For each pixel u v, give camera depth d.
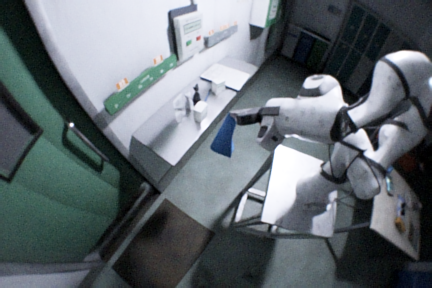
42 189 0.420
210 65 1.051
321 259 1.092
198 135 0.748
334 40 2.120
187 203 1.444
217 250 1.224
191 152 1.634
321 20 1.976
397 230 0.505
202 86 0.938
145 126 0.777
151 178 1.158
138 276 1.058
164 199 1.455
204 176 1.586
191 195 1.485
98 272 0.987
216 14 0.749
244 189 1.373
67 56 0.293
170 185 1.532
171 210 1.403
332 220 0.544
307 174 0.628
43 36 0.180
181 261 1.164
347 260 1.016
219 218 1.374
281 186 0.641
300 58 2.722
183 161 1.567
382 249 0.930
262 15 1.011
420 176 0.957
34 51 0.202
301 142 1.806
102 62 0.419
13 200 0.267
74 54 0.311
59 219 0.547
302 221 0.557
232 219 1.368
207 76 0.972
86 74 0.390
